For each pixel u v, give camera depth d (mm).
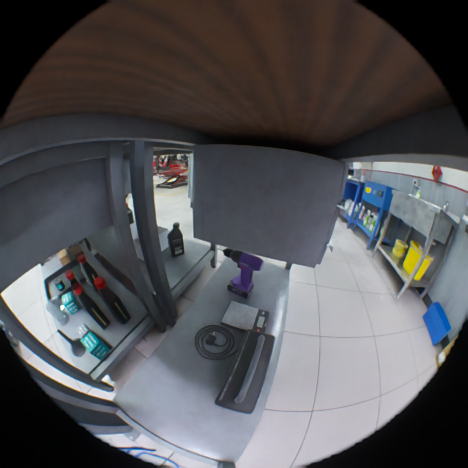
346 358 383
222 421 145
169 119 228
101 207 291
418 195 700
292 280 1021
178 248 917
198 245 1087
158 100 134
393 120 61
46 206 134
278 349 414
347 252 1397
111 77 53
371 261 1197
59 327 210
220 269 862
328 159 275
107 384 173
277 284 766
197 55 58
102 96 76
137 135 197
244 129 316
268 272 861
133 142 285
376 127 98
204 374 313
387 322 471
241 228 420
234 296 678
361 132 138
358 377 241
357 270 1080
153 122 218
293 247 382
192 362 351
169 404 175
